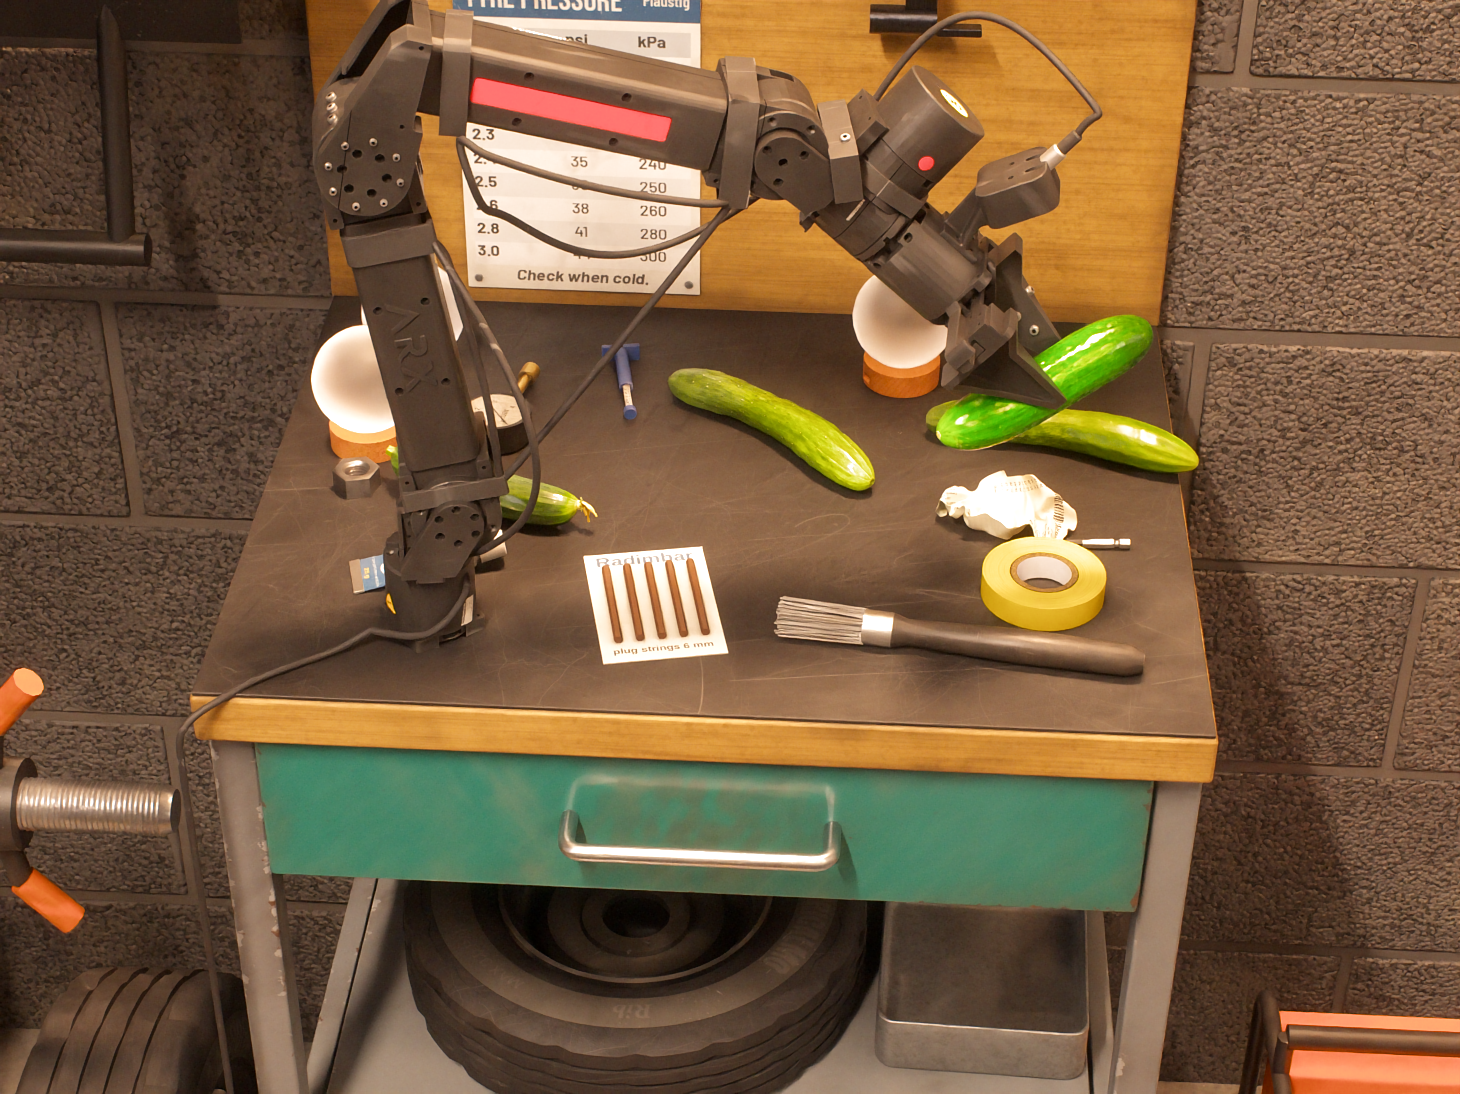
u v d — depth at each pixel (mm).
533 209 2099
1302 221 2097
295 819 1807
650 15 1996
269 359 2223
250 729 1746
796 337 2112
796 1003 2054
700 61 2018
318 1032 2172
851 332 2119
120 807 1895
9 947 2651
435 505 1705
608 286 2137
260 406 2252
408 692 1735
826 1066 2124
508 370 1602
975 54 2003
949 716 1721
